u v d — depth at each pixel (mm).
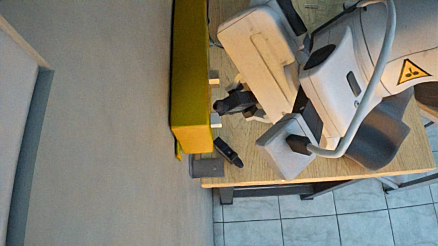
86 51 127
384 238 1255
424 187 1344
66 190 104
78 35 119
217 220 1304
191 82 339
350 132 130
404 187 1172
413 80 197
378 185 1355
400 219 1287
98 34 140
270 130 180
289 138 168
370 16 194
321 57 199
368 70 201
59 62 103
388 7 133
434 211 1295
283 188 1162
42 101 95
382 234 1263
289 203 1330
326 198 1336
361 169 536
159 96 283
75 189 111
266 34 259
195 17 380
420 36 168
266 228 1287
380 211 1305
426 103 271
